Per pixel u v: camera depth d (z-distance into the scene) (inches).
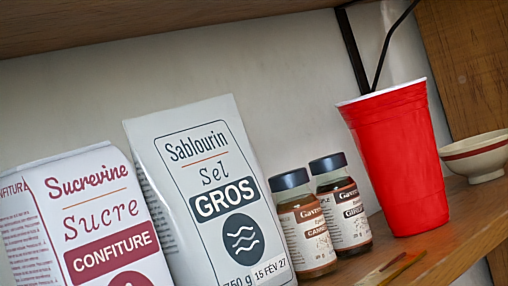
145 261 22.89
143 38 32.47
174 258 25.32
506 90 45.80
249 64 36.98
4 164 26.54
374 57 45.04
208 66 34.95
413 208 32.19
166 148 26.07
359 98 31.77
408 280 25.51
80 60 29.87
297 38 40.10
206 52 35.04
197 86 34.19
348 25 43.42
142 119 25.77
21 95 27.61
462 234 29.69
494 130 46.80
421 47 49.38
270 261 27.15
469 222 31.46
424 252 28.37
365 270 28.95
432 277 26.07
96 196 22.21
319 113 40.11
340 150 40.76
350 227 31.68
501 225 30.60
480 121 47.24
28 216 21.09
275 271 27.21
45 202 21.01
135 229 22.88
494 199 34.57
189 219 25.38
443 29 47.43
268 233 27.45
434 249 28.74
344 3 42.55
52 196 21.16
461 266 27.64
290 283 27.59
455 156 39.57
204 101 27.90
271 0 33.49
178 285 25.48
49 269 20.99
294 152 38.02
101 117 30.06
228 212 26.59
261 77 37.41
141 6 25.82
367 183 41.91
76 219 21.54
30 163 21.66
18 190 21.20
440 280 26.41
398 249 30.76
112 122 30.40
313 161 32.03
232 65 36.11
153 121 26.08
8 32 22.95
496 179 39.74
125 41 31.72
